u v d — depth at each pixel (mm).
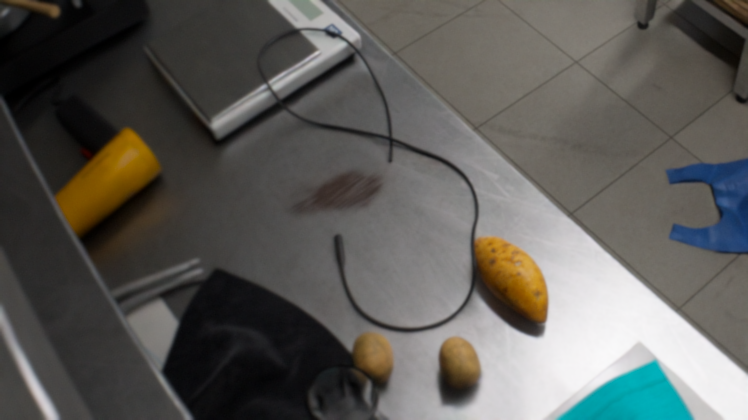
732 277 2018
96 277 439
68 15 1112
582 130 2272
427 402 875
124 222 983
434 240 1002
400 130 1100
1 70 1055
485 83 2355
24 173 478
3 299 96
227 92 1073
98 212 951
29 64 1084
